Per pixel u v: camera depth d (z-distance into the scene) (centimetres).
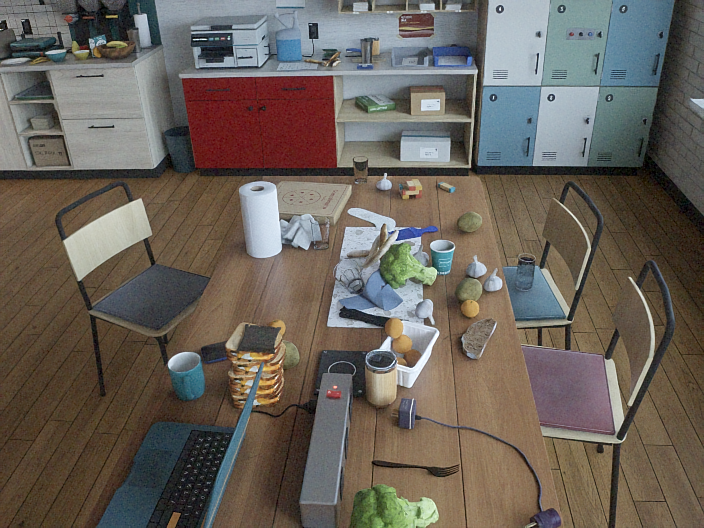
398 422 143.2
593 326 298.0
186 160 481.3
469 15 450.4
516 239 375.5
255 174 474.7
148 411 151.0
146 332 228.9
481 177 459.1
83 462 234.3
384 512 108.3
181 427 143.6
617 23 396.5
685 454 227.6
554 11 396.4
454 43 461.4
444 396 152.4
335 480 121.6
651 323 172.6
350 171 467.1
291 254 216.0
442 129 492.4
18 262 371.4
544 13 397.5
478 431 141.7
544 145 442.1
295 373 161.7
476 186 261.0
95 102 444.7
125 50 430.7
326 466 124.8
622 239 371.4
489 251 213.3
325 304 188.8
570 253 230.9
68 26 476.4
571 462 227.0
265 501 127.2
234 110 443.1
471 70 414.0
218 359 166.6
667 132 427.7
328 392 142.3
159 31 473.0
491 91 426.0
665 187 428.1
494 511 123.1
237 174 475.9
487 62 416.4
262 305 189.4
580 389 192.5
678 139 412.0
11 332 309.1
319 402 140.9
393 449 138.3
